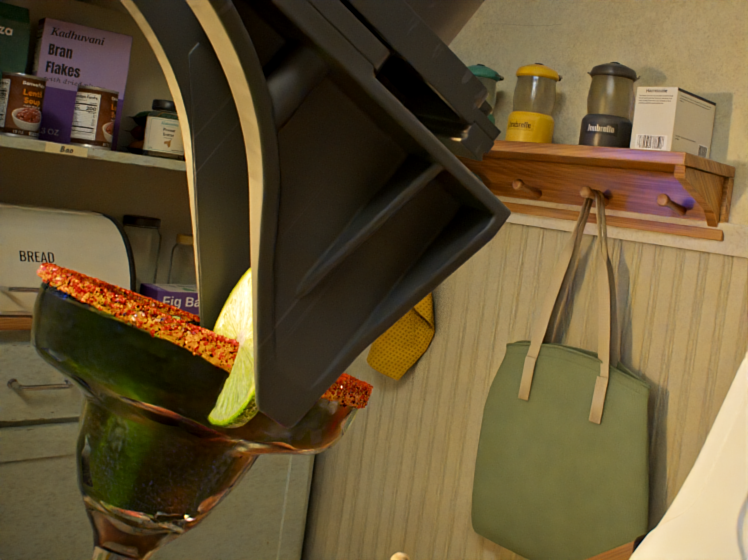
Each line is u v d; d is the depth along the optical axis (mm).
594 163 1428
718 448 349
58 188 1743
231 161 262
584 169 1504
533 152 1396
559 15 1599
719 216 1321
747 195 1312
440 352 1726
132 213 1867
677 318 1374
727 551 319
